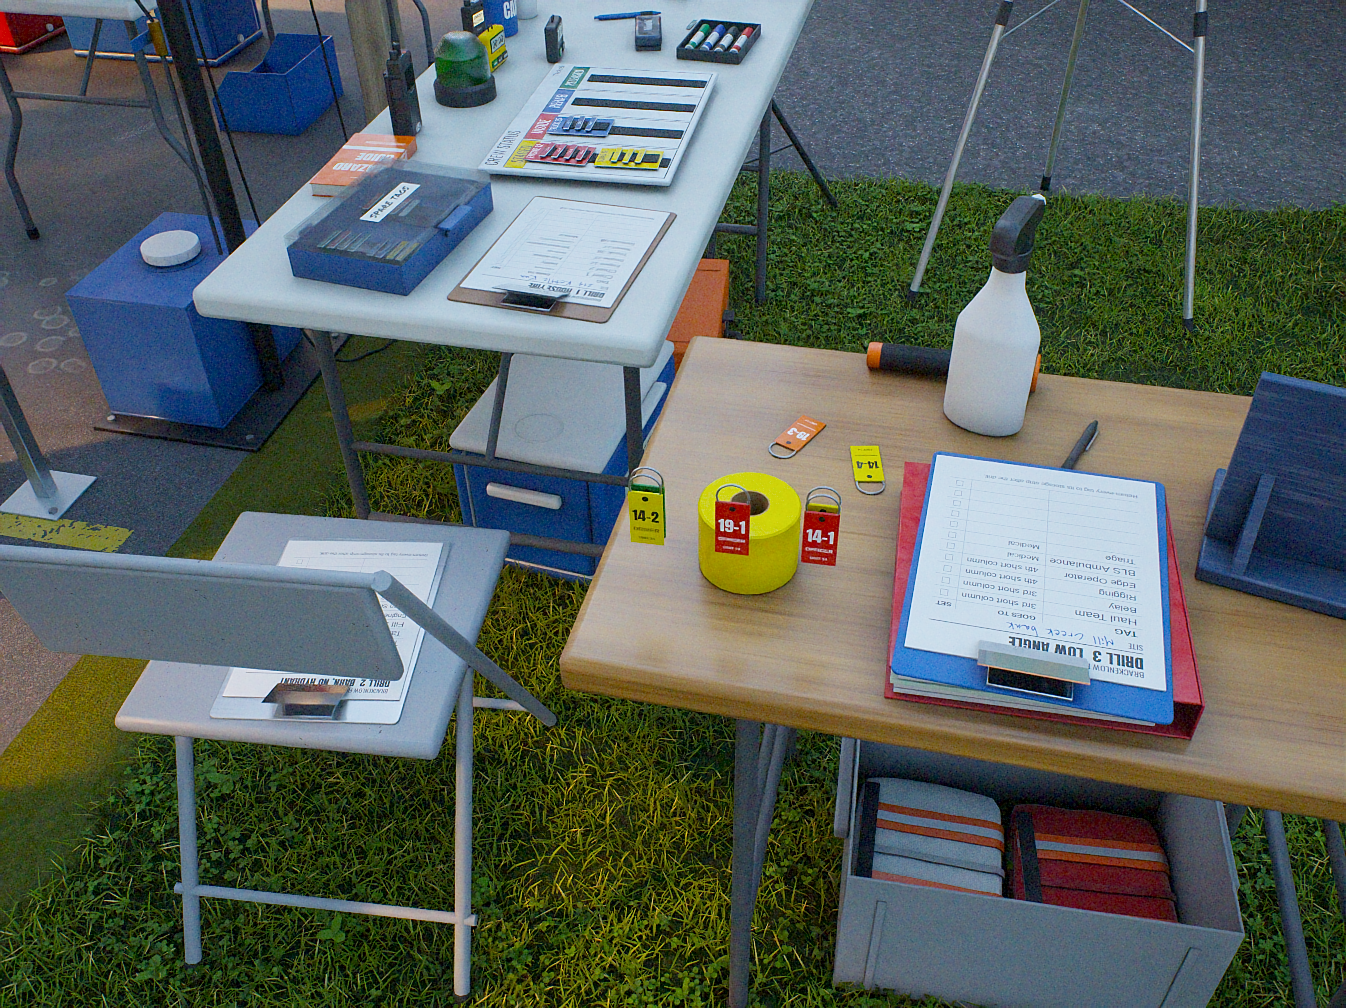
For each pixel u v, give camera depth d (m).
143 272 2.528
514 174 1.860
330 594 1.127
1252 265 3.092
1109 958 1.455
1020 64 4.212
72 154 3.776
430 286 1.626
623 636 1.118
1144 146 3.667
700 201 1.808
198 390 2.552
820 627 1.122
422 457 1.952
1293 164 3.550
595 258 1.667
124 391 2.606
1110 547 1.124
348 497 2.435
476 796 1.865
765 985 1.619
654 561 1.196
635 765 1.905
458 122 2.058
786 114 3.909
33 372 2.818
